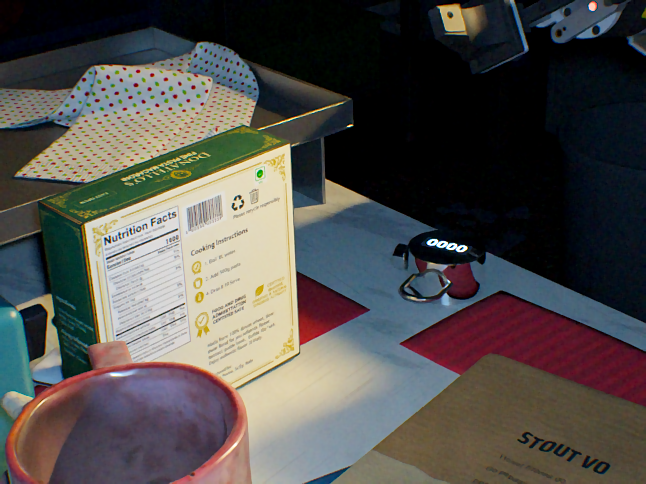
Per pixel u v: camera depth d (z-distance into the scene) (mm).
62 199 559
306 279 755
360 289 743
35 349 588
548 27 3562
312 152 848
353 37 3064
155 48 992
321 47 3004
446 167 3138
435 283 718
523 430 598
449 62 3320
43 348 592
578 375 648
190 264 591
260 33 3232
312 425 616
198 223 586
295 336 666
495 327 696
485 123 3414
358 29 3066
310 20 3330
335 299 731
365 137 3345
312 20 3328
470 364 661
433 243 734
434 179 3070
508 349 674
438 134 3349
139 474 505
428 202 2946
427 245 732
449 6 738
